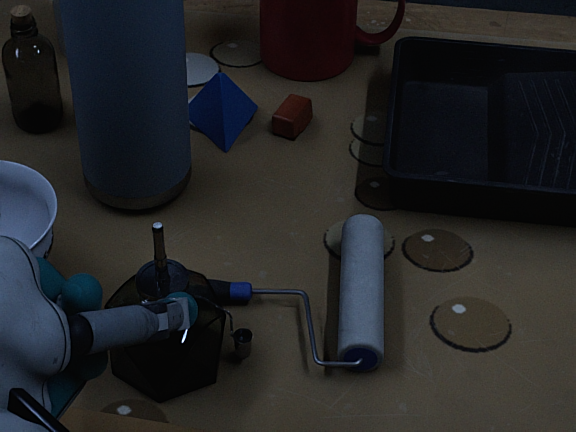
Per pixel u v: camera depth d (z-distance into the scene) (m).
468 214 0.810
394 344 0.725
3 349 0.497
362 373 0.707
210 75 0.934
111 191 0.794
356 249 0.749
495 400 0.693
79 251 0.783
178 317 0.579
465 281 0.766
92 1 0.686
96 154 0.776
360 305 0.711
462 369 0.710
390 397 0.694
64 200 0.821
